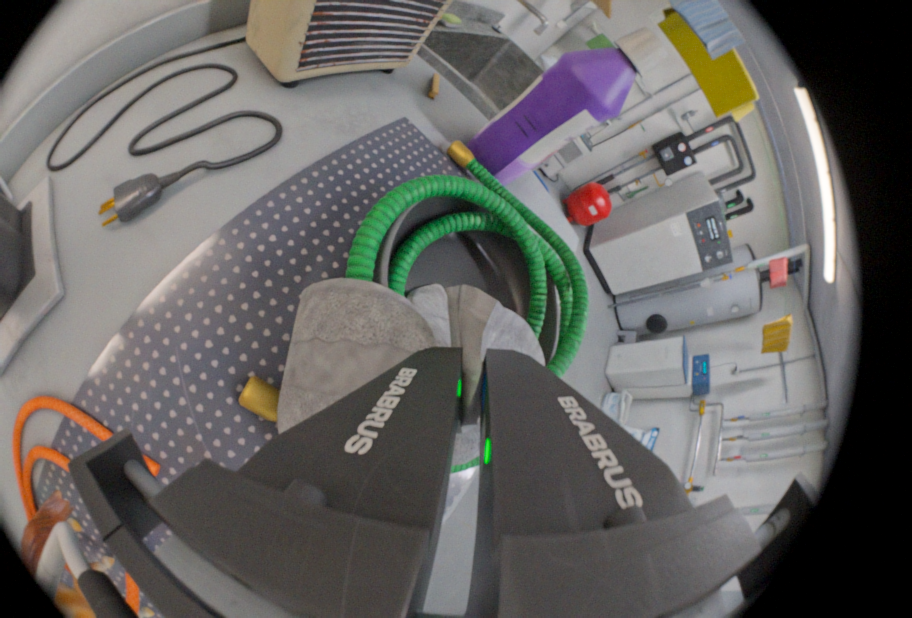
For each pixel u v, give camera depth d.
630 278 1.996
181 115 0.167
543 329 0.248
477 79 0.938
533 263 0.226
